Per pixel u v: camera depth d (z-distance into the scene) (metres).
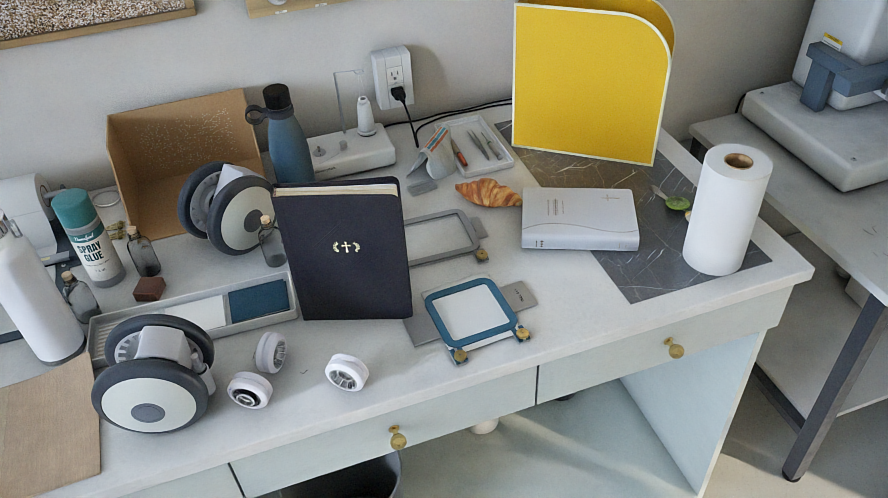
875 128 1.678
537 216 1.281
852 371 1.559
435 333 1.125
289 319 1.165
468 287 1.195
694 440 1.698
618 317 1.139
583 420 1.933
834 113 1.734
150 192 1.445
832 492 1.849
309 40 1.425
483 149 1.494
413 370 1.079
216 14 1.333
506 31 1.561
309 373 1.084
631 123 1.386
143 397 0.932
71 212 1.131
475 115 1.587
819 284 2.120
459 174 1.449
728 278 1.193
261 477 1.078
